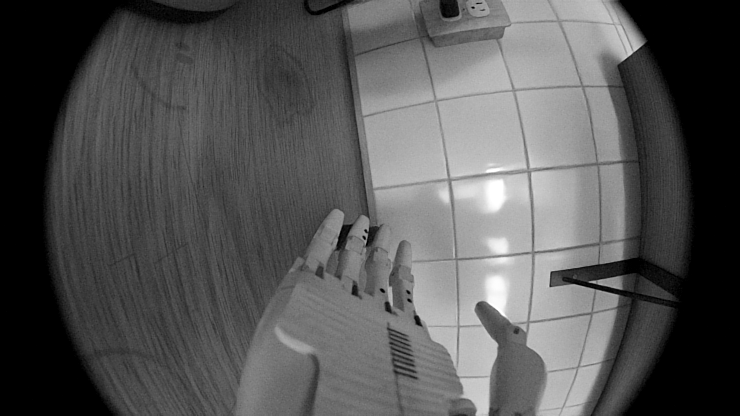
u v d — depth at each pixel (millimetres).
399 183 326
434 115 296
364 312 82
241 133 142
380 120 324
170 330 83
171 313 86
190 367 86
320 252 124
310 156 221
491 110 267
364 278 311
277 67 177
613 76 185
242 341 123
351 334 67
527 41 229
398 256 171
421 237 324
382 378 57
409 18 285
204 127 114
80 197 51
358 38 318
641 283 187
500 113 263
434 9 237
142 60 71
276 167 176
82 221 51
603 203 221
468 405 59
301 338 55
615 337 216
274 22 169
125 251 69
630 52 161
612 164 209
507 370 72
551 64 223
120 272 65
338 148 278
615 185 210
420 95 299
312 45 233
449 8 211
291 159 194
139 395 55
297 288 73
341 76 302
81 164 51
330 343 59
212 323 107
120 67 61
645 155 172
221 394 97
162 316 81
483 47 255
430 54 284
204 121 114
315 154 230
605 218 221
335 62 288
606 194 218
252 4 140
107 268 60
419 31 285
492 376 79
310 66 228
